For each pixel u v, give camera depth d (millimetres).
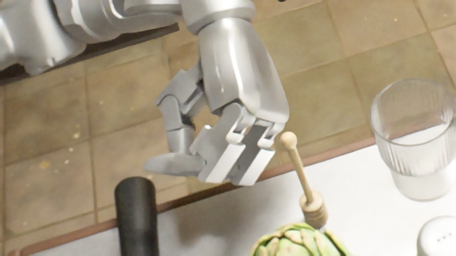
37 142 2153
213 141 699
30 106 2239
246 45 728
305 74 2138
